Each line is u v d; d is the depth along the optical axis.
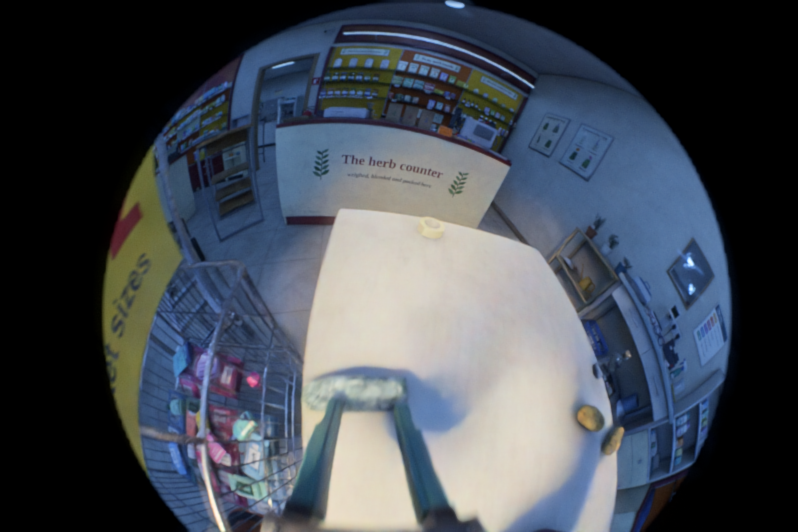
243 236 1.155
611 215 1.032
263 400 0.245
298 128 0.692
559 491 0.152
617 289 0.829
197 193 1.352
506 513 0.133
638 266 0.856
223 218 1.203
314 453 0.075
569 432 0.214
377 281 0.274
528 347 0.286
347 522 0.104
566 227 1.614
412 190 1.316
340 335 0.216
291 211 1.241
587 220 1.328
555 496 0.147
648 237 0.689
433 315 0.268
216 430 0.226
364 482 0.136
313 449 0.078
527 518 0.127
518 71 0.896
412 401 0.197
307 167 0.974
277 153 0.790
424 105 1.711
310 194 1.169
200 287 0.576
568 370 0.285
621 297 0.799
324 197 1.225
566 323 0.361
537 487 0.157
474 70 1.075
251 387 0.687
